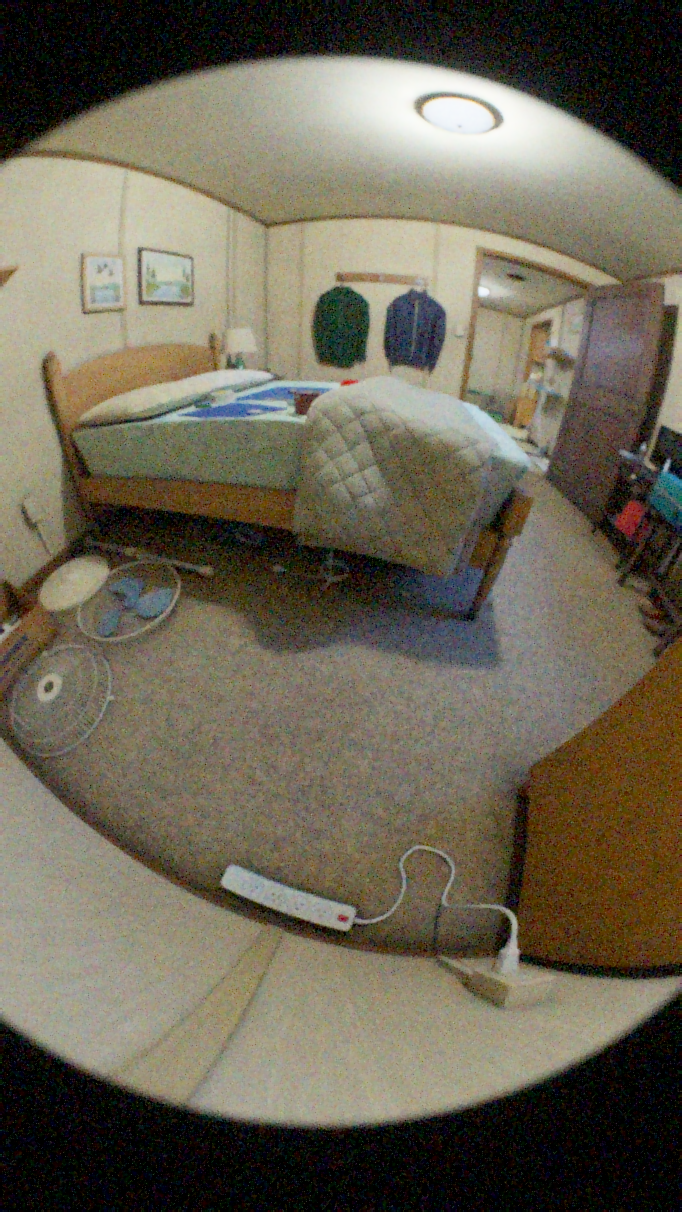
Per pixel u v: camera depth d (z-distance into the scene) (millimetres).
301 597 1164
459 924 393
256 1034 62
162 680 869
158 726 756
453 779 675
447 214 1145
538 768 555
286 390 1655
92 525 1448
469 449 733
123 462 1126
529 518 1787
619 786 292
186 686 862
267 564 1308
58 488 1165
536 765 569
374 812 623
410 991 169
